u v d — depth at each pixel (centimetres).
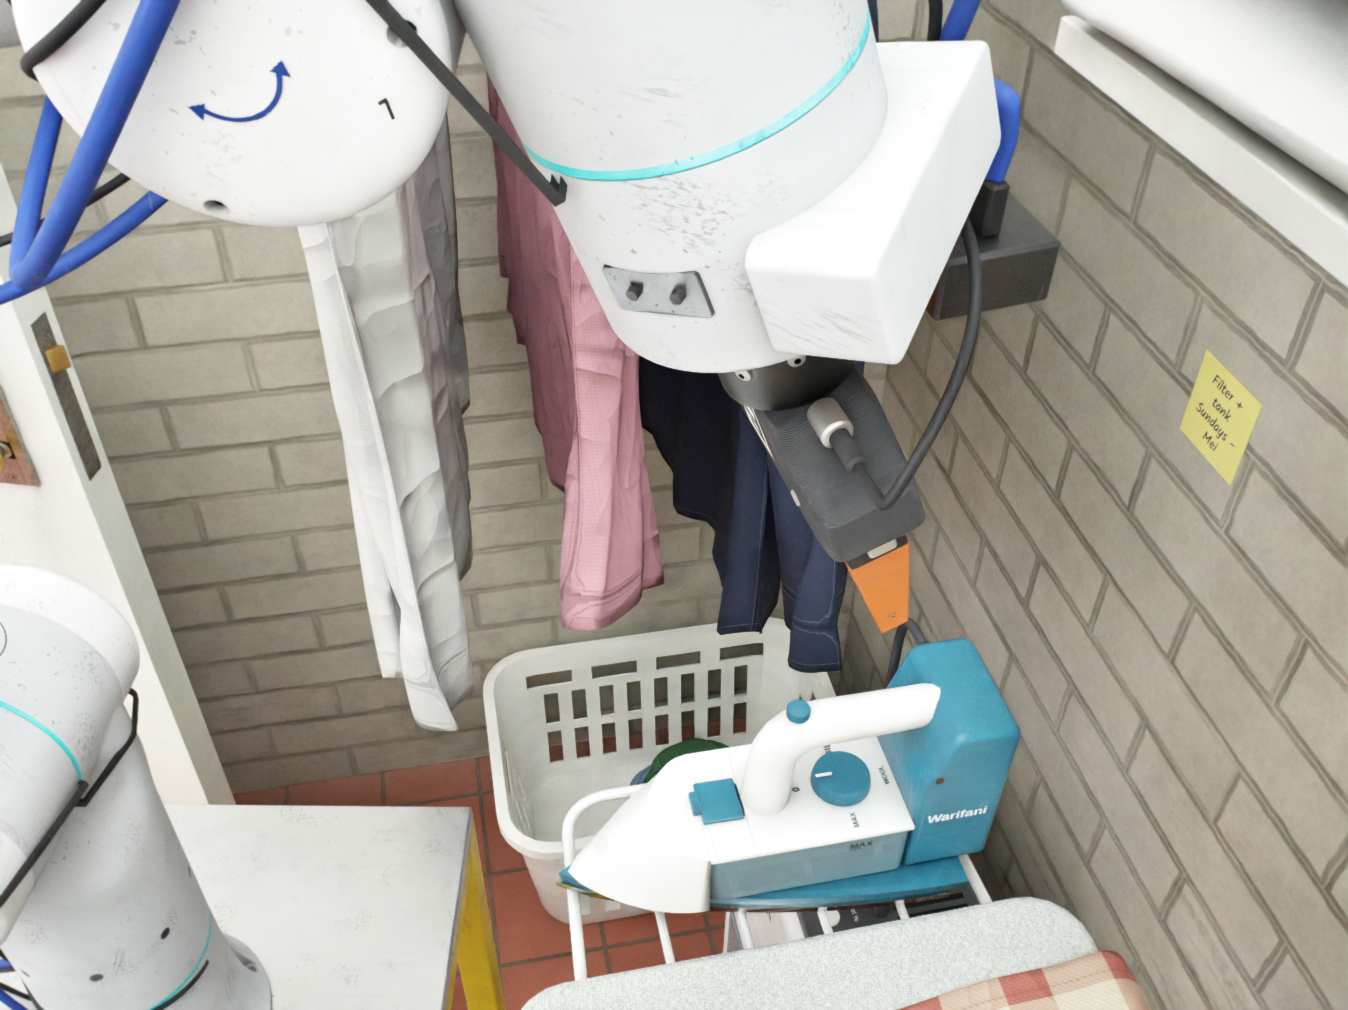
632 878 77.2
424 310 92.1
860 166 30.7
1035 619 126.9
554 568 172.9
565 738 188.8
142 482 149.4
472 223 136.4
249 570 161.8
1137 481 104.0
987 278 37.6
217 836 104.2
